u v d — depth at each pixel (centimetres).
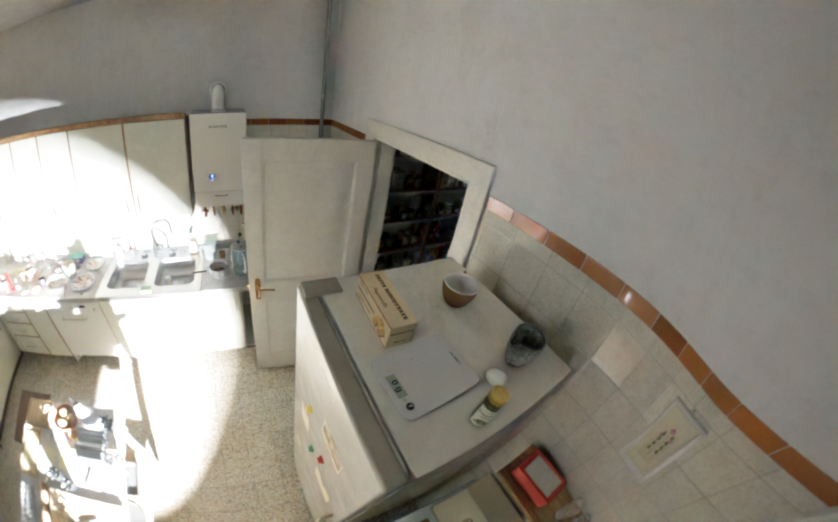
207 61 190.9
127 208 183.0
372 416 48.0
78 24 141.1
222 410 195.1
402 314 64.8
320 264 199.2
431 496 114.8
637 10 27.0
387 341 62.9
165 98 192.5
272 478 148.6
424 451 40.3
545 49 62.7
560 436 54.7
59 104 161.7
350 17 186.2
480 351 62.1
